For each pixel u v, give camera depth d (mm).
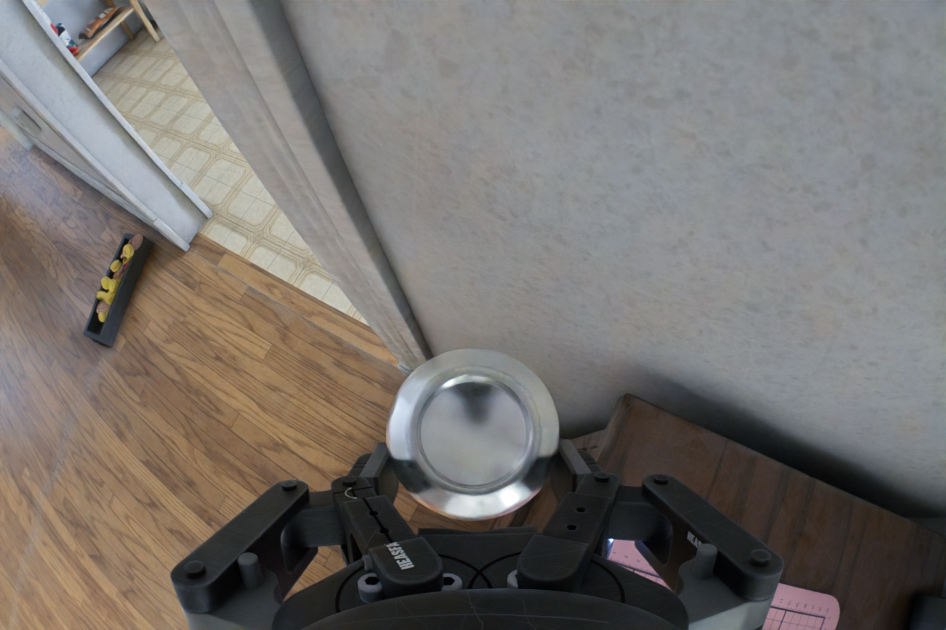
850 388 192
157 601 854
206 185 1373
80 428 1039
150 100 1616
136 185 976
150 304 1201
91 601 821
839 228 118
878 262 116
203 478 1004
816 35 72
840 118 86
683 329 242
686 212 158
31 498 928
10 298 1232
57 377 1102
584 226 203
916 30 52
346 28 149
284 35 159
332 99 200
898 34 56
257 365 1125
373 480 129
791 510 257
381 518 93
